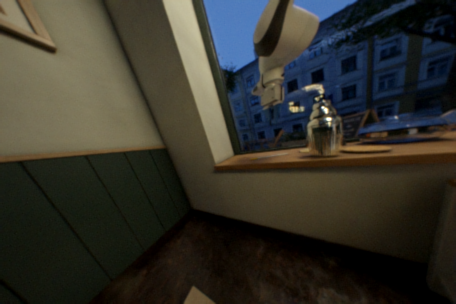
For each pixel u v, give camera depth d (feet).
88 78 1.358
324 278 1.078
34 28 1.037
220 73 2.160
